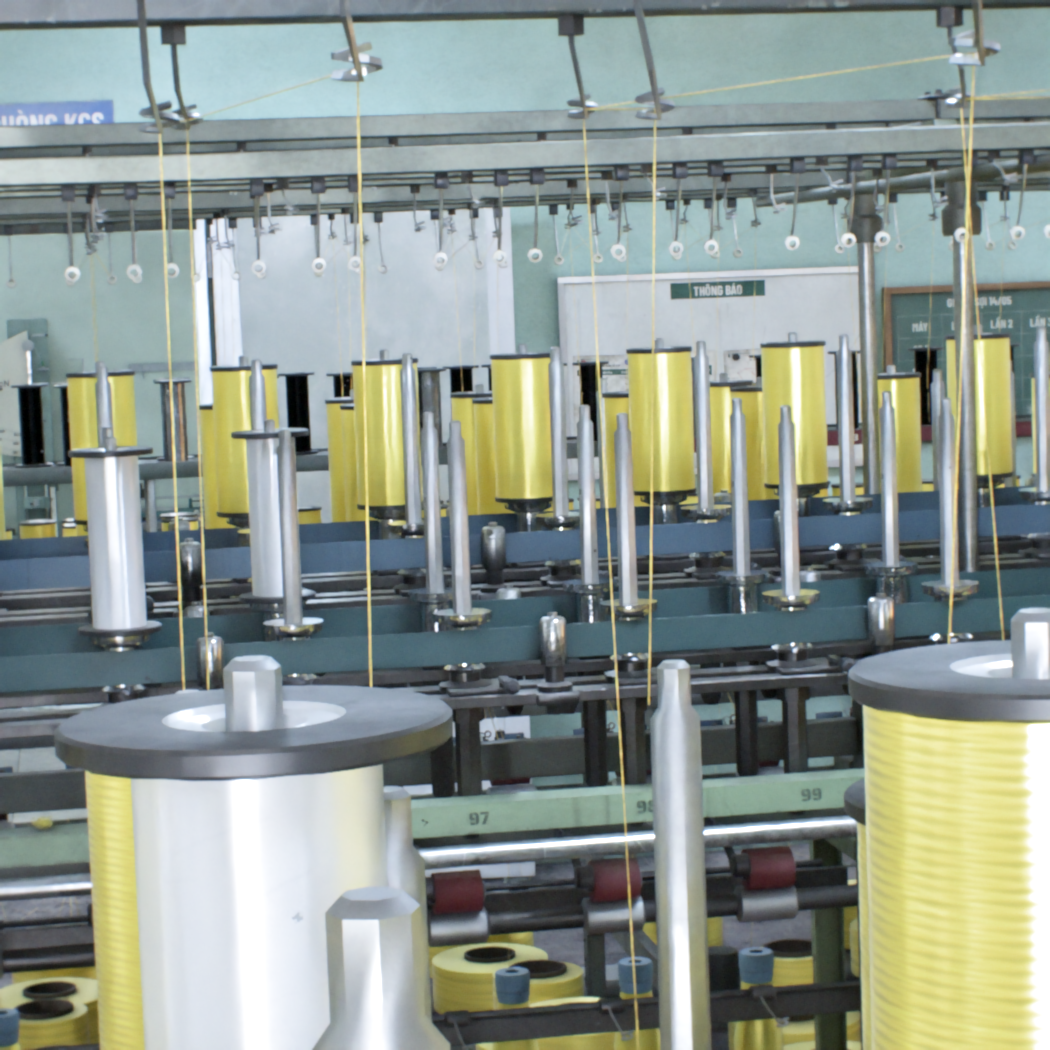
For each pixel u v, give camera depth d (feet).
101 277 39.940
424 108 26.131
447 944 9.234
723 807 8.733
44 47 25.466
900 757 1.832
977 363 10.797
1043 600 8.979
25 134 9.502
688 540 9.968
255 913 1.722
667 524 9.954
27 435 18.893
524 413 10.492
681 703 3.049
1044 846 1.776
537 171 8.042
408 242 26.219
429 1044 1.076
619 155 8.062
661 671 3.052
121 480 8.408
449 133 9.758
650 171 8.109
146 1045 1.790
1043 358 10.180
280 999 1.731
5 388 38.962
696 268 26.732
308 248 25.687
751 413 11.212
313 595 9.226
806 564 10.818
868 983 2.440
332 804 1.736
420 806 8.583
